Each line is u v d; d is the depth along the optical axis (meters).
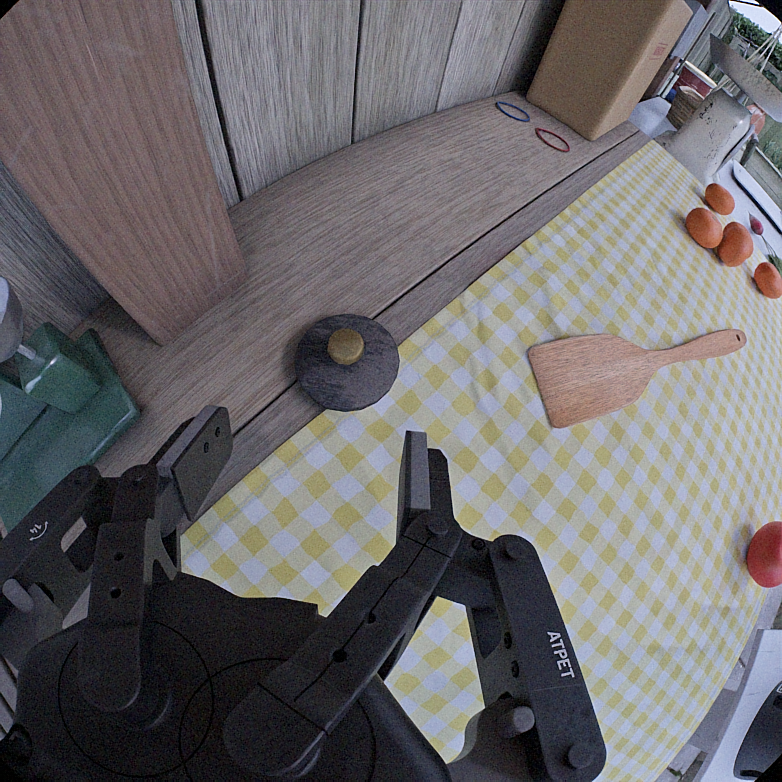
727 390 0.244
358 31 0.181
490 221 0.263
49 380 0.134
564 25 0.239
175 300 0.182
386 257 0.239
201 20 0.110
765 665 0.181
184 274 0.173
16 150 0.058
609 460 0.208
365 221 0.248
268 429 0.194
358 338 0.184
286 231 0.238
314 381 0.193
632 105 0.353
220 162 0.205
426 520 0.083
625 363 0.223
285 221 0.241
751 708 0.162
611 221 0.288
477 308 0.232
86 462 0.163
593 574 0.183
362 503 0.186
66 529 0.064
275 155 0.235
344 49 0.186
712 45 0.220
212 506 0.176
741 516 0.206
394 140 0.286
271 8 0.126
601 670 0.162
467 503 0.191
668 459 0.214
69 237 0.101
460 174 0.279
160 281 0.162
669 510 0.201
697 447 0.220
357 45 0.193
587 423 0.216
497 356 0.223
